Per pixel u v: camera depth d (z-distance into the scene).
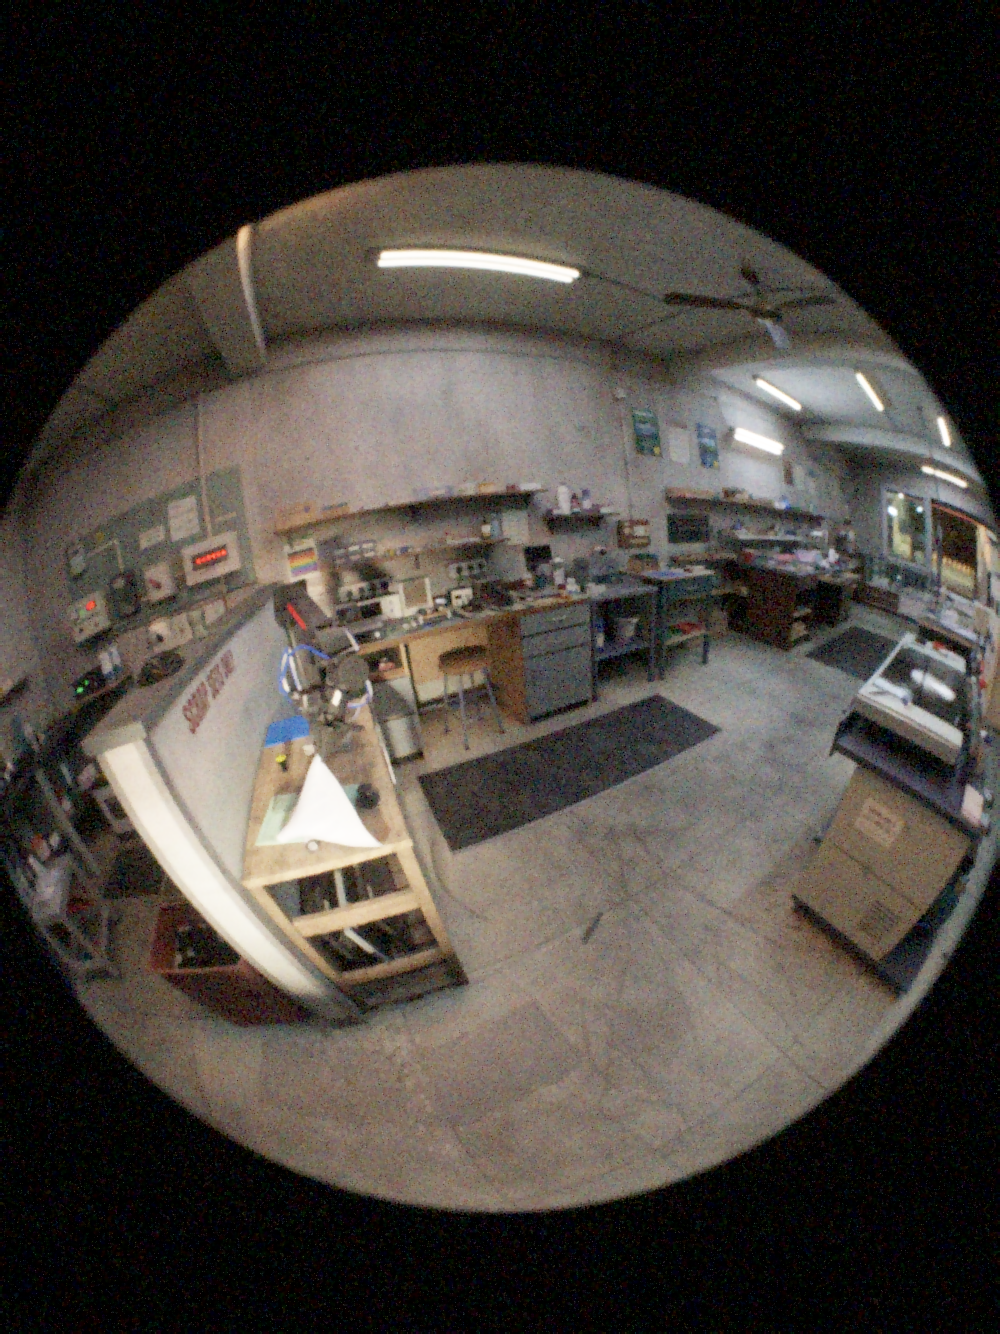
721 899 1.171
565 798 1.873
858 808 0.745
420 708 2.665
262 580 2.092
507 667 2.595
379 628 1.972
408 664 2.632
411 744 2.227
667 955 1.023
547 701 2.506
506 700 2.780
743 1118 0.339
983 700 0.357
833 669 2.688
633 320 1.838
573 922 1.231
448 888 1.440
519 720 2.625
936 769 0.548
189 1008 0.741
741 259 0.660
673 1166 0.245
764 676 2.756
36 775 0.891
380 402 1.960
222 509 1.798
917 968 0.374
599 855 1.512
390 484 2.210
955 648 1.298
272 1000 0.751
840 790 1.467
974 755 0.399
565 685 2.520
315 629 0.720
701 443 3.001
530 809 1.833
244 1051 0.660
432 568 2.526
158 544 1.663
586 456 2.640
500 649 2.627
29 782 0.854
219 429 1.587
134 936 0.958
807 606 3.223
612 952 1.085
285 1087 0.573
